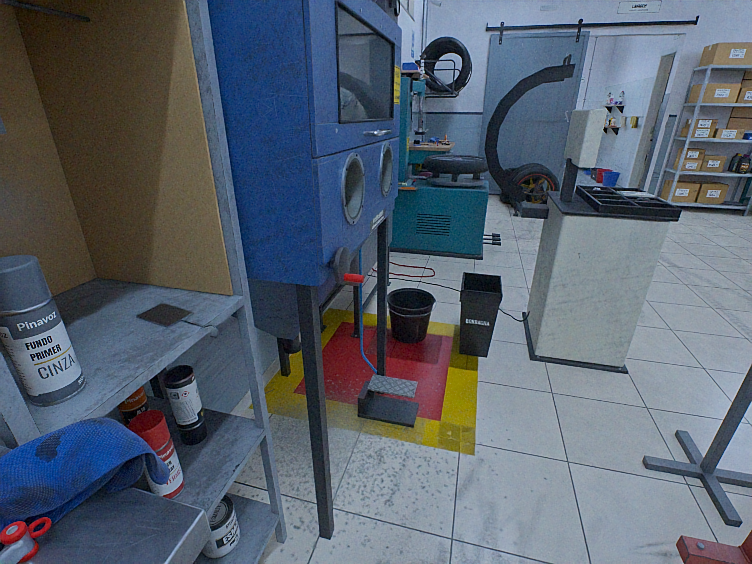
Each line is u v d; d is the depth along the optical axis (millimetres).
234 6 623
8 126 684
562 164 5642
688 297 2735
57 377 494
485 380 1884
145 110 682
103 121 714
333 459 1451
